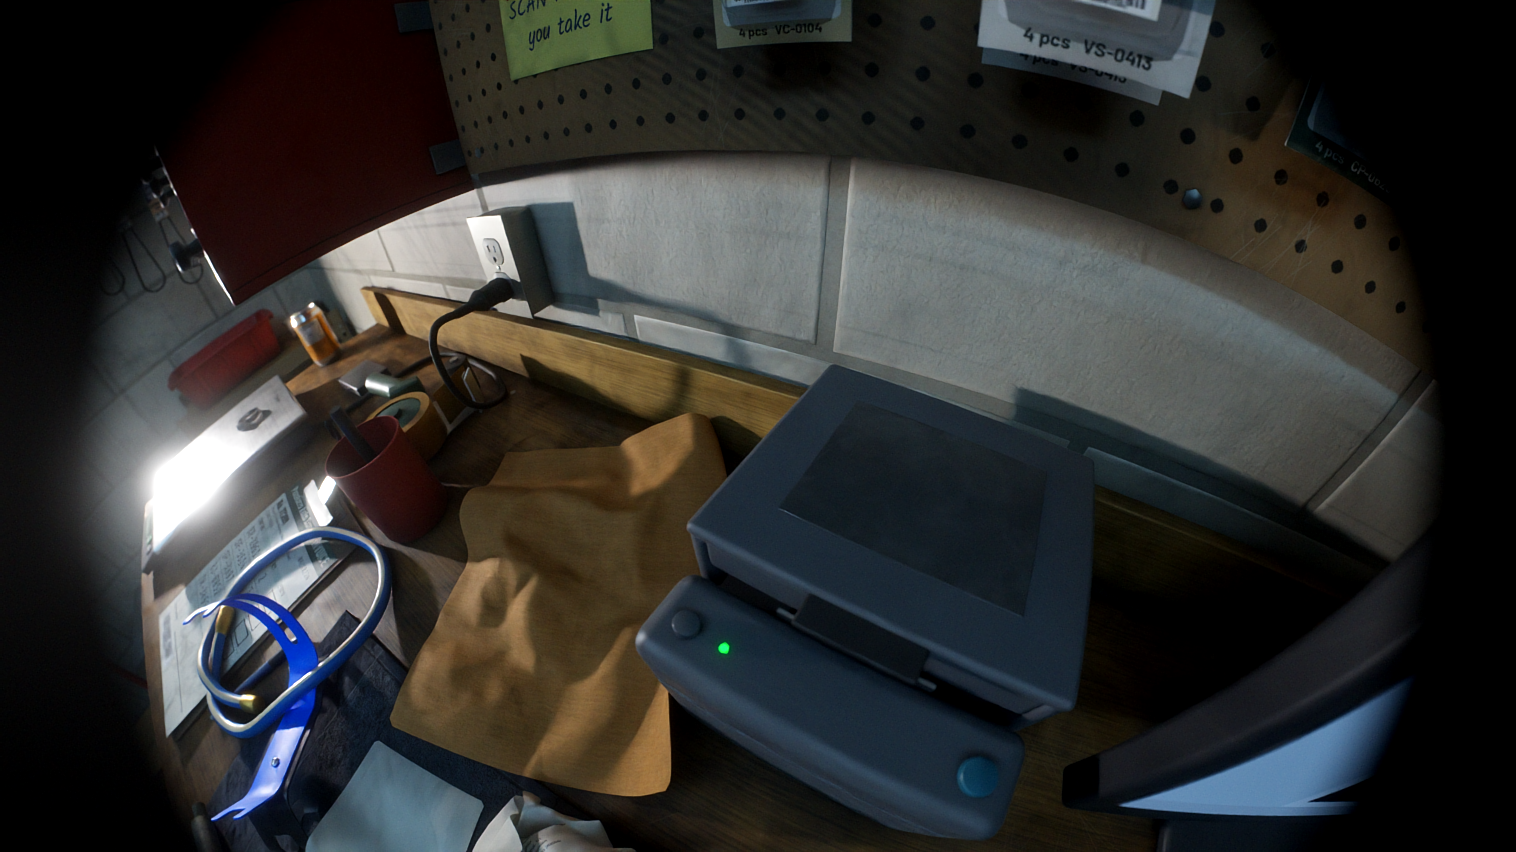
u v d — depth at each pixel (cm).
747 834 19.7
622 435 44.0
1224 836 13.6
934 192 20.8
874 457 20.2
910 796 11.9
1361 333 10.8
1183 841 14.4
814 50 16.1
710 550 18.0
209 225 15.5
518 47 20.9
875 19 13.9
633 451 40.1
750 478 19.4
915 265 24.3
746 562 16.7
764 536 17.2
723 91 19.5
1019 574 15.4
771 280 30.0
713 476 37.0
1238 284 14.5
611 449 42.1
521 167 32.1
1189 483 22.9
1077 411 24.8
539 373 50.3
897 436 21.3
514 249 35.5
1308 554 19.0
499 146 28.3
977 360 26.4
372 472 28.1
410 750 20.9
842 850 18.9
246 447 37.4
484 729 22.2
